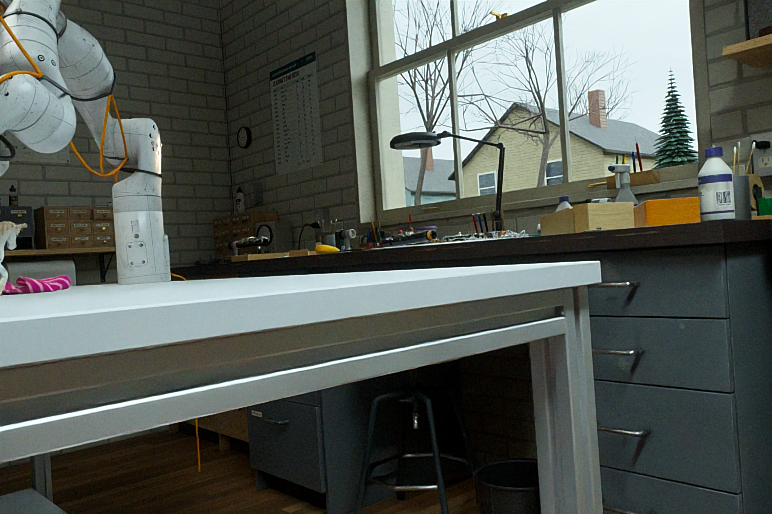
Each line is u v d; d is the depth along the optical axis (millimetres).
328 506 2198
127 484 2727
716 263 1221
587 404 651
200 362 376
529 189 2488
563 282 614
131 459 3094
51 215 3125
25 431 314
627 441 1369
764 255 1351
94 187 3425
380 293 458
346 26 3083
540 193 2453
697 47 1915
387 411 2382
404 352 485
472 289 525
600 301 1399
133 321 341
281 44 3489
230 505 2403
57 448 324
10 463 3121
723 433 1227
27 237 3121
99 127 1251
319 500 2321
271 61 3569
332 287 431
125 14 3575
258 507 2365
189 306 362
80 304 411
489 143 2173
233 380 392
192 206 3779
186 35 3801
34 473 1984
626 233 1315
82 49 1097
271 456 2412
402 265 1889
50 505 1839
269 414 2408
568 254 1451
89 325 326
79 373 332
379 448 2349
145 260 1296
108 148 1293
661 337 1304
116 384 354
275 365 421
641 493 1352
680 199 1417
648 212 1421
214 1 3933
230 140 3935
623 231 1320
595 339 1412
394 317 480
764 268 1348
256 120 3713
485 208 2496
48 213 3116
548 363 657
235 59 3852
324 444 2198
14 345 304
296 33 3387
